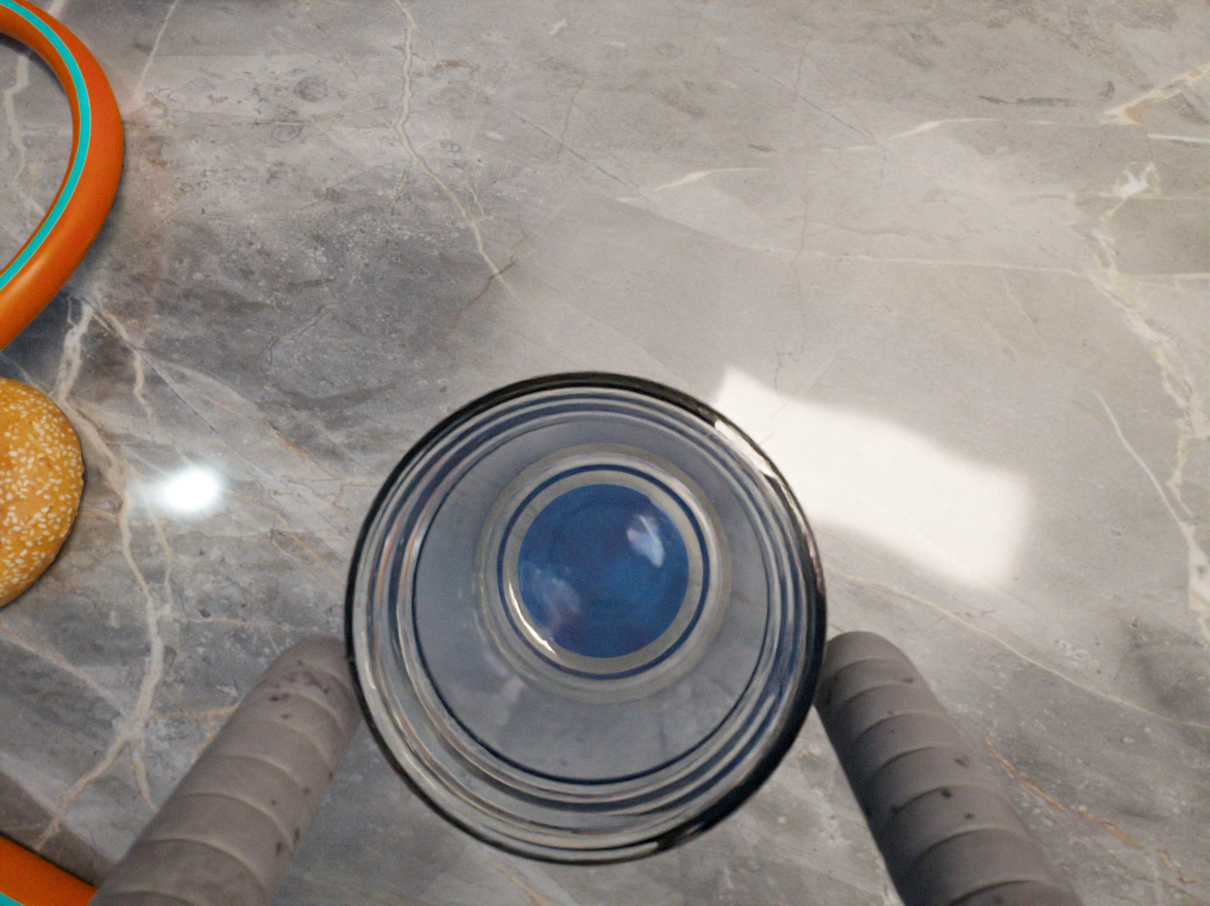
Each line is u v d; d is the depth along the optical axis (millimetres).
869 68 251
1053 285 237
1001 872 64
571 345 236
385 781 214
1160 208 241
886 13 255
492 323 237
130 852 68
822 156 246
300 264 242
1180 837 208
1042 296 236
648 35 254
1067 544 223
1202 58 250
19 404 215
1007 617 219
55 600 224
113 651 221
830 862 208
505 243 242
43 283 215
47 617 223
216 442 232
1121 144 245
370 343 237
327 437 232
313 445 231
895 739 82
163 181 248
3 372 237
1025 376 232
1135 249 239
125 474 231
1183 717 213
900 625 219
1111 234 240
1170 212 241
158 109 253
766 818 211
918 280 238
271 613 223
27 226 246
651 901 207
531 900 208
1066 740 213
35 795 214
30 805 214
